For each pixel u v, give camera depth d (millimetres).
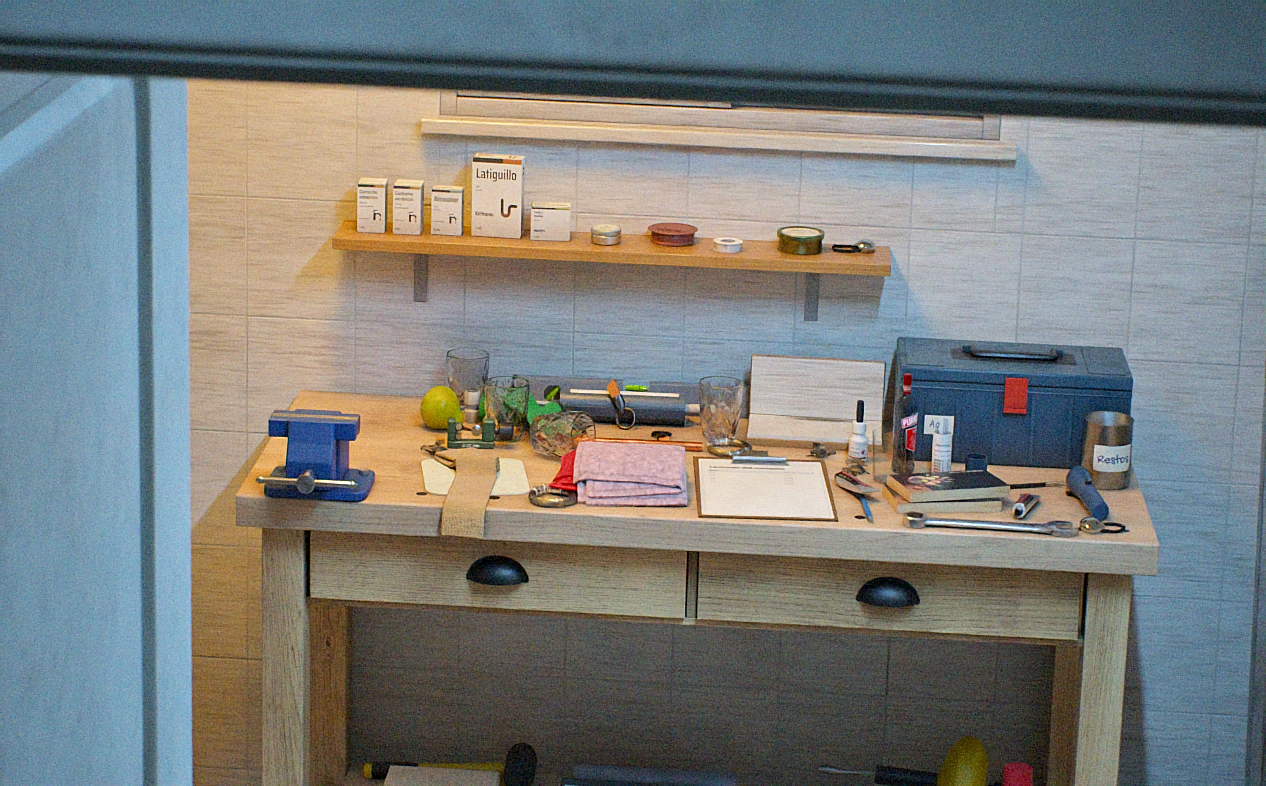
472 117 5263
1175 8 943
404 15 961
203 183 5324
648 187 5269
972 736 5465
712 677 5473
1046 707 5442
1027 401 5057
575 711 5507
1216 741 5434
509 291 5331
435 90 1014
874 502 4870
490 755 5539
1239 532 5340
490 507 4779
